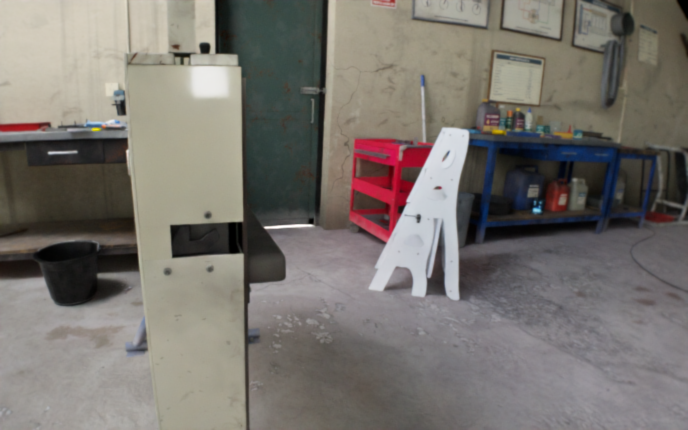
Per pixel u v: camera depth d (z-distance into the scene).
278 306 1.996
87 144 2.094
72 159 2.097
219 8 2.811
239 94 0.410
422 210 2.004
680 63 3.880
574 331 1.746
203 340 0.482
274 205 3.353
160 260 0.440
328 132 3.155
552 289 2.213
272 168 3.257
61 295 1.911
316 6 2.965
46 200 2.759
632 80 3.733
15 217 2.736
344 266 2.547
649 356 1.505
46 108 2.590
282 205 3.370
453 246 2.001
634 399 1.255
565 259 2.714
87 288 1.970
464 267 2.556
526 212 3.270
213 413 0.516
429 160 2.245
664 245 3.057
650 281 2.301
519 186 3.297
